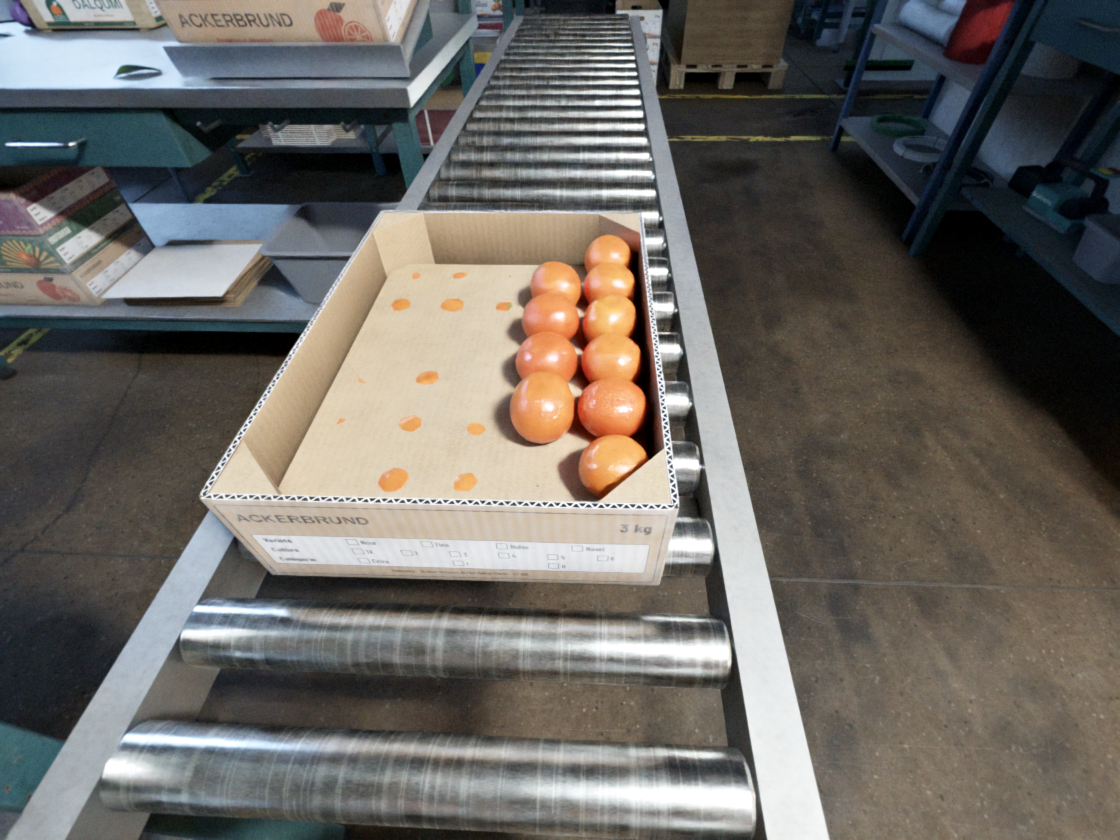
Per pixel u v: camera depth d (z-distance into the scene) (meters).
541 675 0.362
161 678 0.364
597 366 0.428
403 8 1.004
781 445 1.393
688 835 0.299
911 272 1.978
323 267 1.335
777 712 0.339
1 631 1.072
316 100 0.972
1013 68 1.583
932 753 0.906
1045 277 1.943
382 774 0.309
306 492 0.385
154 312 1.419
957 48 1.920
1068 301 1.835
